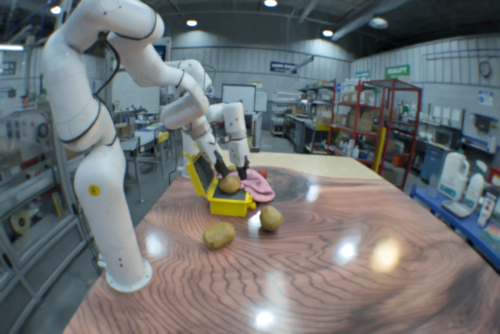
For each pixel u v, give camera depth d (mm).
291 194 900
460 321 135
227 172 706
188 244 538
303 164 1346
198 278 419
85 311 238
